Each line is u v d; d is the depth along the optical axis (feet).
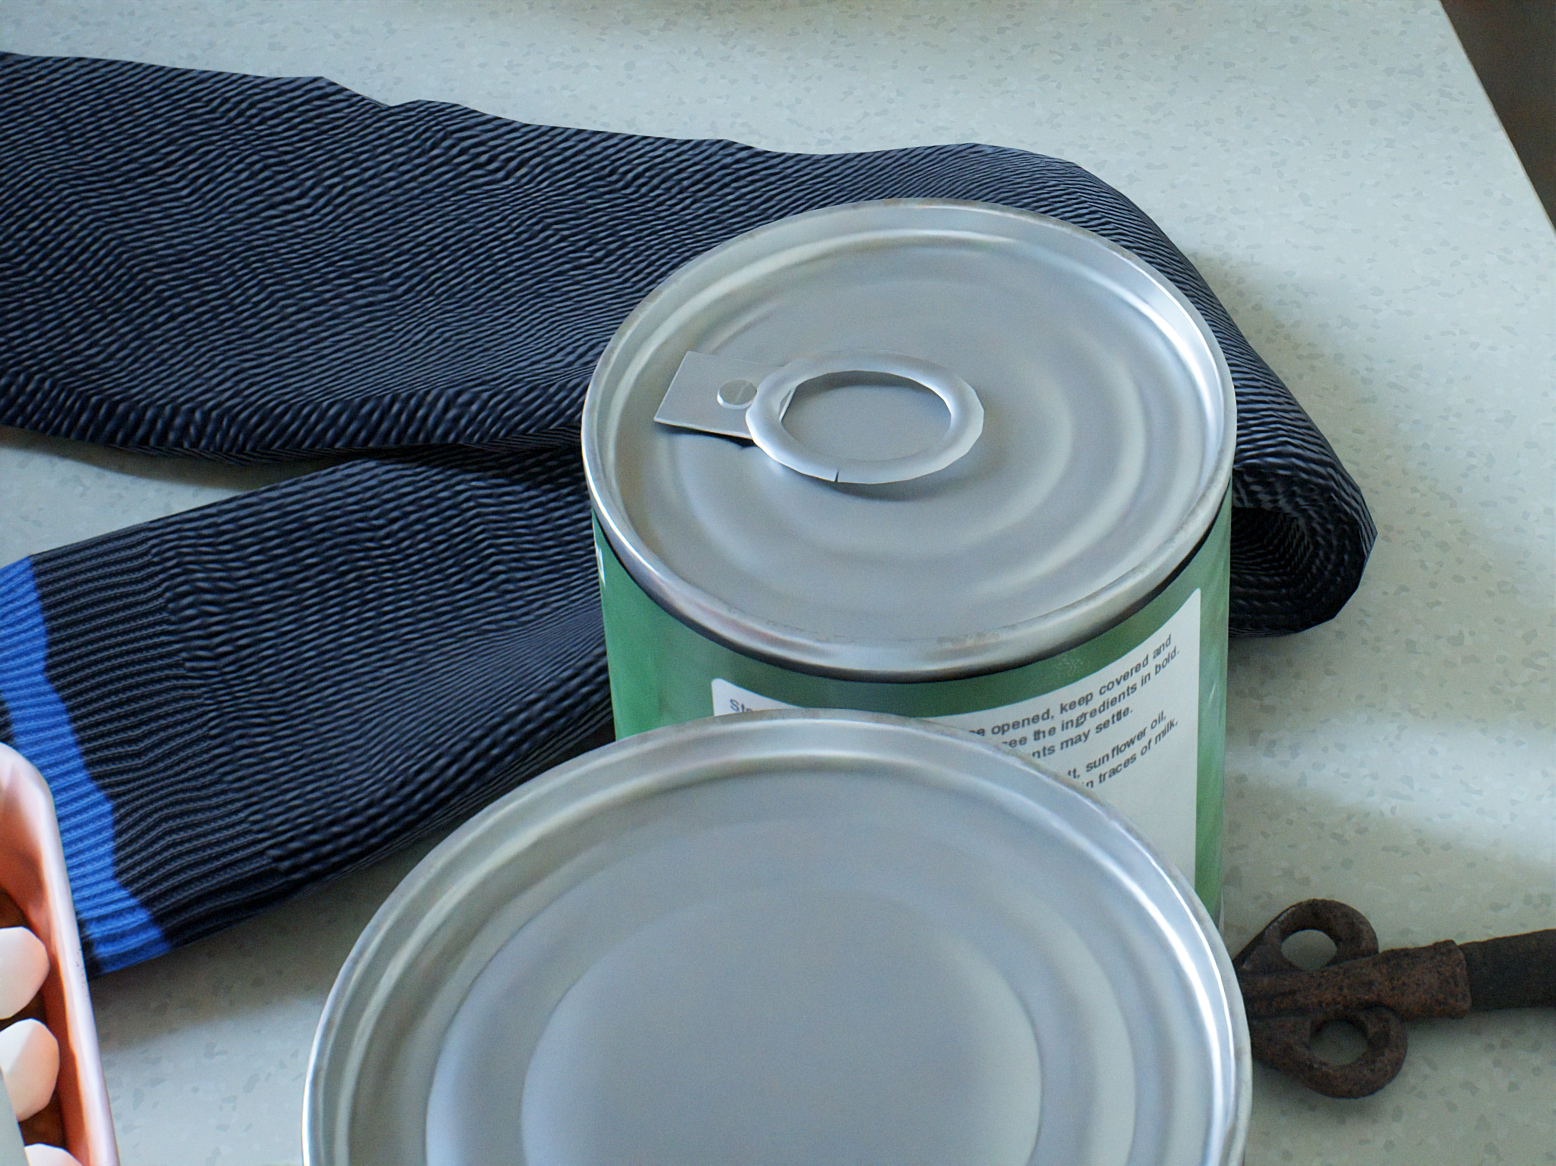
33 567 1.685
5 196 1.864
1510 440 1.778
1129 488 1.393
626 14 2.010
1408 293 1.851
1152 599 1.361
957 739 1.167
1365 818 1.614
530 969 1.120
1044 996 1.112
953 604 1.352
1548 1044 1.530
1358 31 1.999
